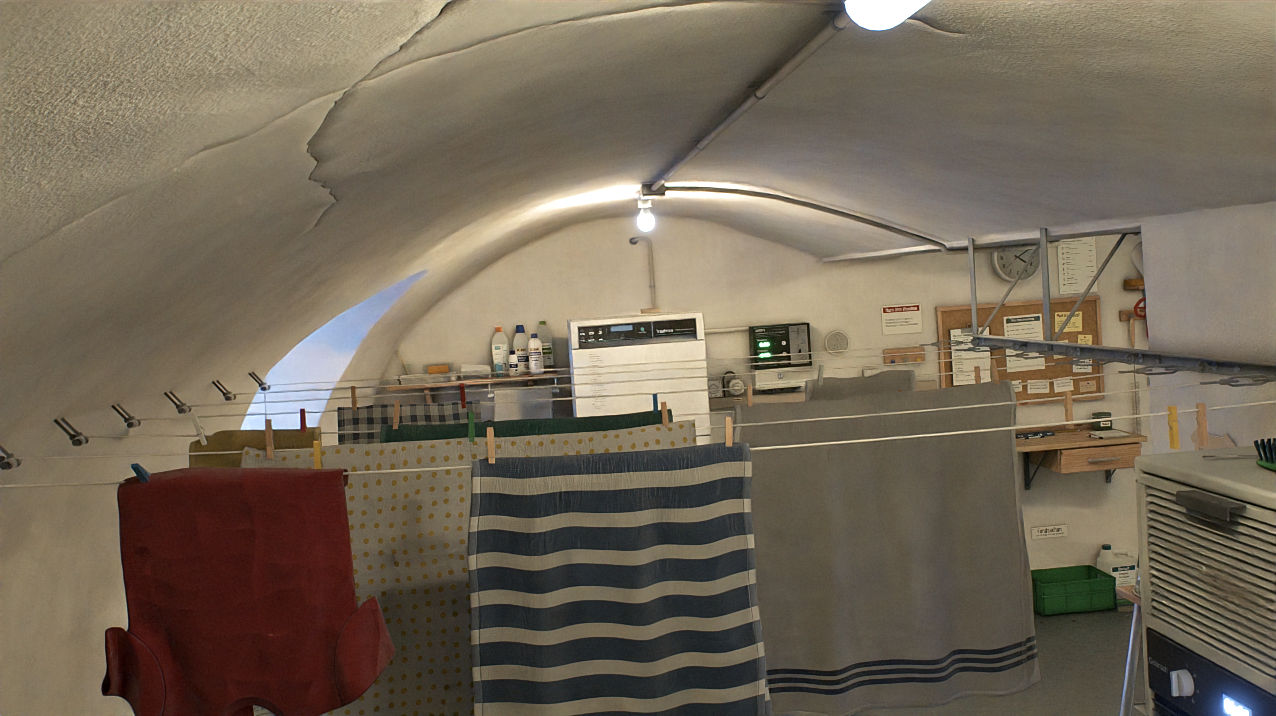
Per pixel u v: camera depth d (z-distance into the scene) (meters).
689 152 3.160
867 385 2.951
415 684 2.229
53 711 2.944
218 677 1.862
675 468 1.911
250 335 3.350
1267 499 1.942
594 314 6.216
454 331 6.156
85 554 3.051
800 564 2.617
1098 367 6.457
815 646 2.623
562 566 1.902
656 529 1.916
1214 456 2.272
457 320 6.154
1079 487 6.497
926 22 1.738
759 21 1.697
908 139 2.787
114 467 3.048
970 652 2.674
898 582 2.624
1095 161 2.535
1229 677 2.085
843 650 2.609
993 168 2.884
